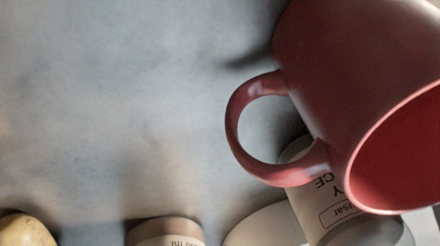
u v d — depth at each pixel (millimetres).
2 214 259
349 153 134
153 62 203
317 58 161
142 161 251
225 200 298
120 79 206
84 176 250
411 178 180
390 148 196
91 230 290
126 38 191
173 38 196
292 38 183
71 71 198
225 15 193
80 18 180
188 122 237
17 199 252
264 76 203
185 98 224
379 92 128
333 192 222
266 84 205
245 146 261
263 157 272
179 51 202
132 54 198
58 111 212
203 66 211
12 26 176
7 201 252
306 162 154
